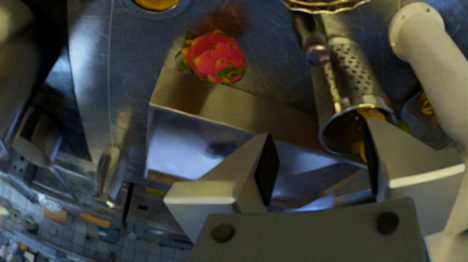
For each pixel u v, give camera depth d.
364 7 0.291
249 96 0.464
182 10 0.225
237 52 0.312
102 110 0.542
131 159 0.746
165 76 0.414
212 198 0.081
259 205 0.099
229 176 0.096
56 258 1.664
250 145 0.115
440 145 0.567
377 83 0.288
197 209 0.085
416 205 0.058
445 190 0.052
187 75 0.434
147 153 0.624
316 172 0.782
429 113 0.412
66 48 0.377
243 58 0.320
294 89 0.454
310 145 0.460
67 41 0.363
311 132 0.479
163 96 0.391
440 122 0.226
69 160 0.820
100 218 1.954
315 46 0.266
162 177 0.888
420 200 0.056
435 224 0.059
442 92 0.211
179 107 0.392
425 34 0.241
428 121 0.471
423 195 0.055
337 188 0.840
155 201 1.981
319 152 0.462
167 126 0.619
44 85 0.463
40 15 0.301
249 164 0.100
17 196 2.008
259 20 0.339
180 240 1.884
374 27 0.316
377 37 0.330
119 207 1.982
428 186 0.053
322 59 0.276
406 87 0.407
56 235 2.064
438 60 0.217
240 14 0.333
